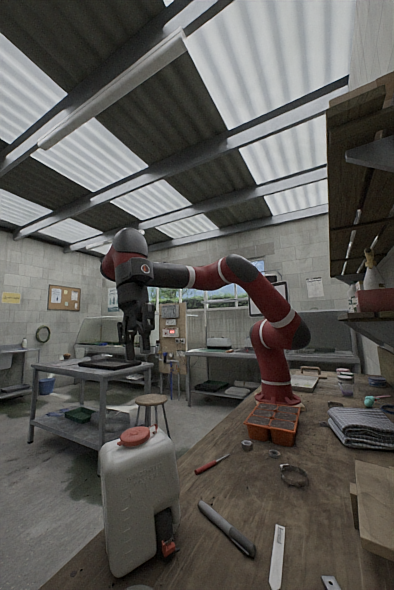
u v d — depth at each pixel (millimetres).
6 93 1968
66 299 5256
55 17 1487
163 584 353
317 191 3330
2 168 2456
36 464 2172
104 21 1486
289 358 2985
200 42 1601
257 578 359
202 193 3423
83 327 5491
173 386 4673
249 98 2003
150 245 5340
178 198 3495
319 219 3690
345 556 390
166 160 2645
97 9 1436
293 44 1610
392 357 1256
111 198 3075
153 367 4981
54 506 1667
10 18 1508
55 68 1770
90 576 367
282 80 1840
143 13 1478
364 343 2517
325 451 697
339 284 3443
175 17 1361
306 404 1096
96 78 1724
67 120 1840
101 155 2647
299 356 2929
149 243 5348
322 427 854
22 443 2568
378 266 1460
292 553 396
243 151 2581
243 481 572
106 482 370
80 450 2398
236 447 731
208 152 2362
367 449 705
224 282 882
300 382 1487
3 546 1382
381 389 1305
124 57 1574
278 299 872
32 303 4644
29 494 1792
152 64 1428
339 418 772
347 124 401
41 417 2665
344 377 1364
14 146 2363
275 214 3979
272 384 1088
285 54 1697
